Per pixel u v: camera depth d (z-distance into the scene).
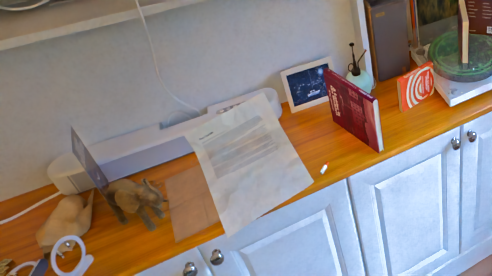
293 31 1.321
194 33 1.171
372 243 1.448
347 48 1.454
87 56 1.064
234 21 1.213
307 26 1.338
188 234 1.044
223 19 1.194
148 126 1.212
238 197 1.126
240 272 1.191
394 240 1.509
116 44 1.085
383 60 1.443
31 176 1.127
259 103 1.270
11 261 0.982
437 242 1.668
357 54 1.487
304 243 1.273
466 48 1.323
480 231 1.810
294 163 1.217
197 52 1.200
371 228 1.407
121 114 1.172
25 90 1.030
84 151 1.053
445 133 1.374
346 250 1.392
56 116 1.091
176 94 1.224
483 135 1.498
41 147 1.107
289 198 1.136
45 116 1.078
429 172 1.429
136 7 1.002
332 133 1.308
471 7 1.429
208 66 1.235
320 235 1.293
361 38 1.372
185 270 1.057
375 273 1.543
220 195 1.129
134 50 1.113
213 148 1.253
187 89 1.234
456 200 1.595
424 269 1.712
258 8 1.231
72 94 1.087
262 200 1.123
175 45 1.160
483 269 1.904
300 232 1.242
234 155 1.237
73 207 1.036
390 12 1.366
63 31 0.946
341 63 1.470
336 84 1.223
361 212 1.342
